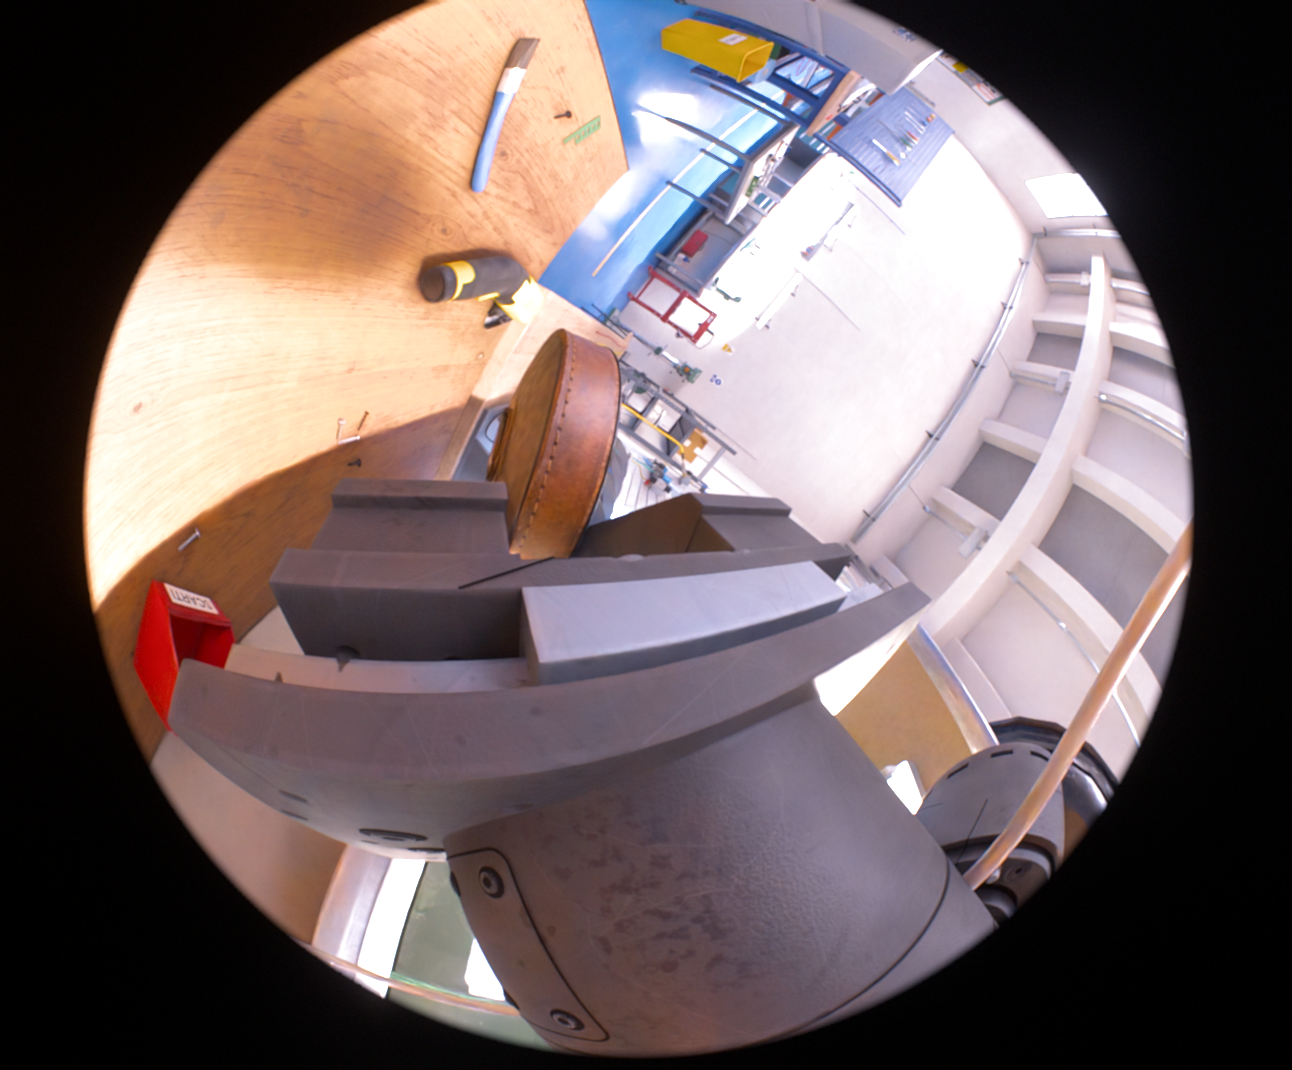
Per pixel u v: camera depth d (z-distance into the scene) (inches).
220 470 4.74
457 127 4.49
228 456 4.94
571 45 3.00
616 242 104.40
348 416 10.61
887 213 142.04
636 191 80.09
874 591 2.13
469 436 25.95
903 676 17.96
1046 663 80.19
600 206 72.85
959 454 211.24
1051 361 125.27
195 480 3.67
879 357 192.91
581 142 9.31
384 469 16.00
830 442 222.42
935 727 13.08
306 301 5.25
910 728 14.73
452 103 3.39
